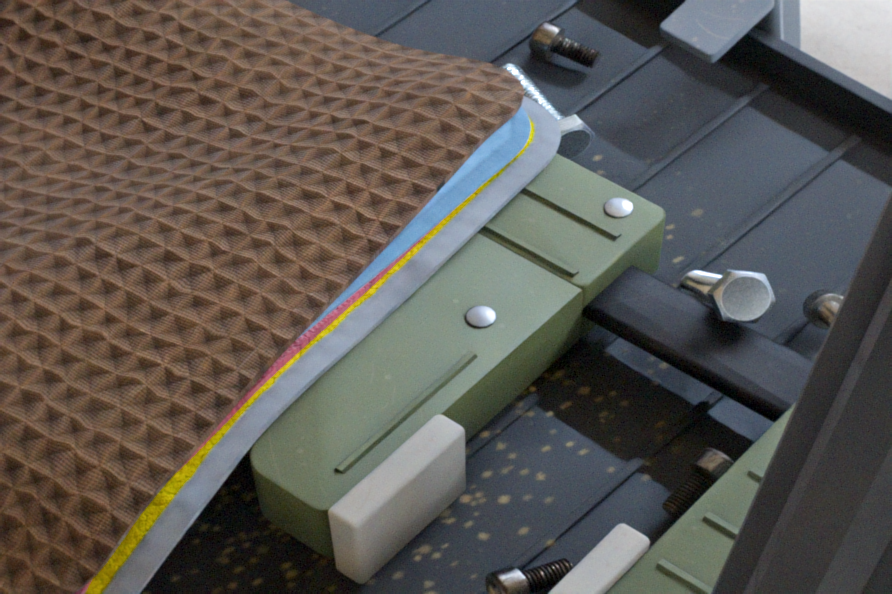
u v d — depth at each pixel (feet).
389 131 1.525
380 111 1.548
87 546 1.324
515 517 1.430
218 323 1.407
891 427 0.287
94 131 1.591
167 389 1.376
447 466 1.374
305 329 1.407
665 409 1.490
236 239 1.452
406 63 1.620
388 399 1.387
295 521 1.371
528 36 1.735
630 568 1.297
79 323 1.406
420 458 1.342
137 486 1.332
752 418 1.485
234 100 1.590
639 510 1.434
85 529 1.325
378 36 1.739
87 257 1.441
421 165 1.497
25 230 1.479
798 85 1.689
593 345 1.522
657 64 1.718
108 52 1.636
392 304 1.434
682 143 1.654
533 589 1.366
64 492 1.332
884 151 1.655
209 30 1.642
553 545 1.416
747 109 1.685
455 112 1.534
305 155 1.516
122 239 1.453
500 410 1.468
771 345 1.450
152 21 1.650
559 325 1.458
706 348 1.449
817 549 0.312
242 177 1.501
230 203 1.476
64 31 1.650
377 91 1.576
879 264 0.288
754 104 1.688
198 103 1.593
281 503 1.362
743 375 1.432
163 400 1.370
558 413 1.488
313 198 1.478
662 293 1.483
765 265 1.578
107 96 1.614
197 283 1.428
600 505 1.437
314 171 1.498
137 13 1.656
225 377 1.377
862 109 1.652
